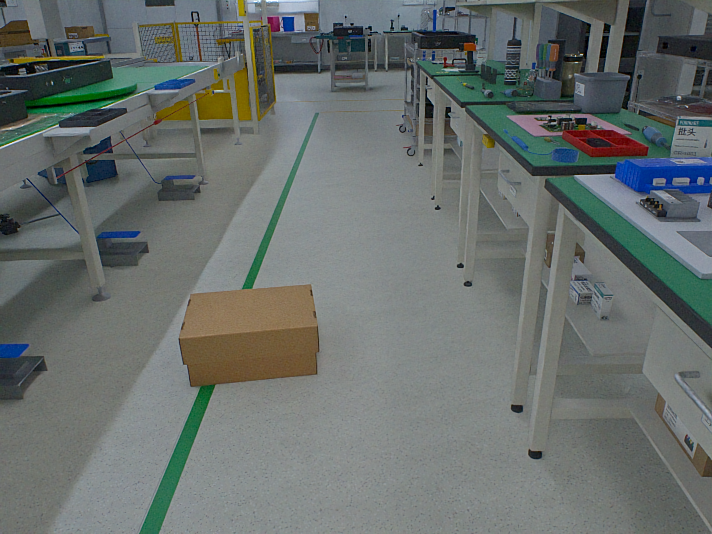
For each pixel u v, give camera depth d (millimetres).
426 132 4956
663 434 1414
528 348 1696
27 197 4072
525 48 3403
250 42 5623
